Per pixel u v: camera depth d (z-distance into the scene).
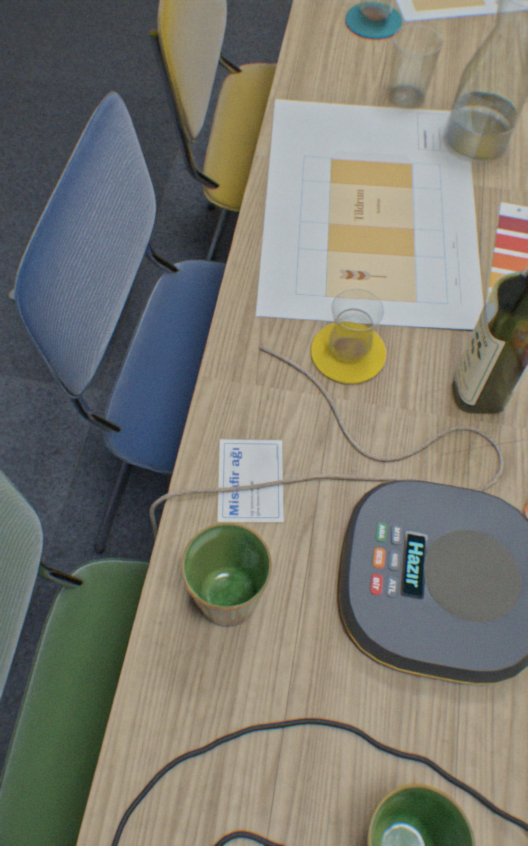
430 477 0.944
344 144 1.226
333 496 0.929
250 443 0.960
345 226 1.142
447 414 0.989
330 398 0.990
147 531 1.692
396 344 1.041
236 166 1.597
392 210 1.159
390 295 1.080
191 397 1.321
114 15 2.576
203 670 0.826
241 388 1.001
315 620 0.855
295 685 0.821
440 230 1.141
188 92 1.389
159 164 2.246
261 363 1.021
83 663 1.102
